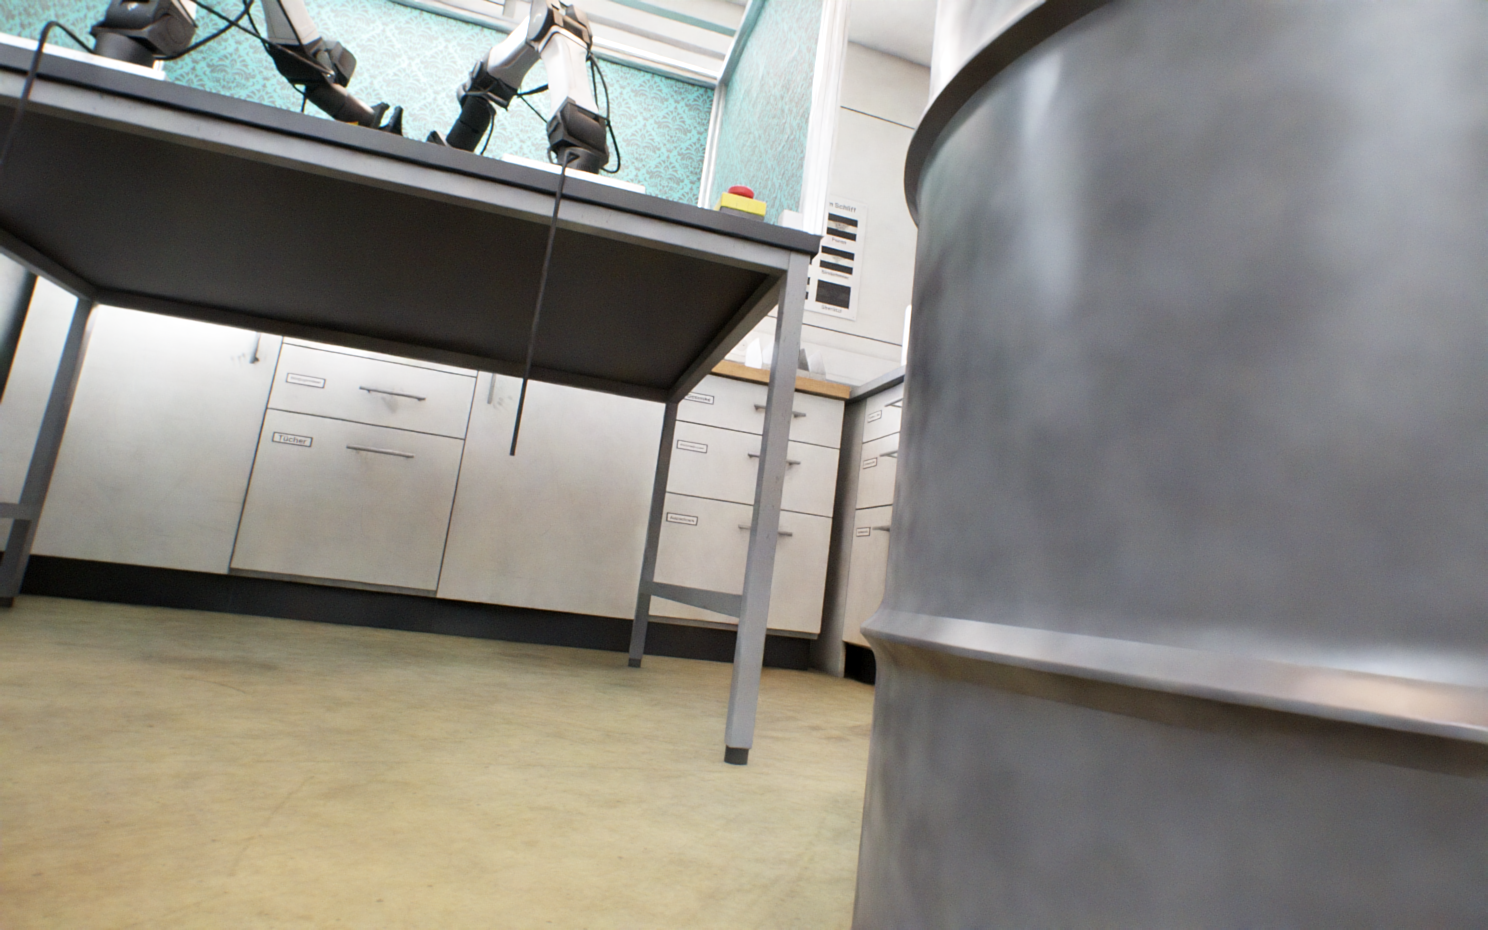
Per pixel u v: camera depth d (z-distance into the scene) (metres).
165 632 1.585
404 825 0.657
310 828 0.624
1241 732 0.252
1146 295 0.305
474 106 1.526
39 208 1.344
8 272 1.952
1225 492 0.272
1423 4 0.270
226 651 1.441
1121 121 0.327
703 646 2.409
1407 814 0.230
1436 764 0.226
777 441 1.108
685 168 2.246
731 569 2.392
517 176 1.050
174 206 1.265
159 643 1.439
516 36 1.425
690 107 2.275
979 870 0.314
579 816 0.739
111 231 1.414
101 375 1.993
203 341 2.067
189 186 1.182
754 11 1.972
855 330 3.275
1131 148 0.321
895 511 0.454
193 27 1.104
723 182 2.068
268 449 2.079
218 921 0.462
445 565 2.167
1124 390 0.304
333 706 1.085
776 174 1.498
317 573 2.075
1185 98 0.309
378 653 1.661
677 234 1.109
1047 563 0.315
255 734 0.887
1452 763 0.224
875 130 3.427
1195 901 0.254
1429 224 0.256
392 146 1.013
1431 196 0.257
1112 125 0.330
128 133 1.039
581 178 1.074
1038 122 0.364
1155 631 0.277
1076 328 0.325
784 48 1.613
